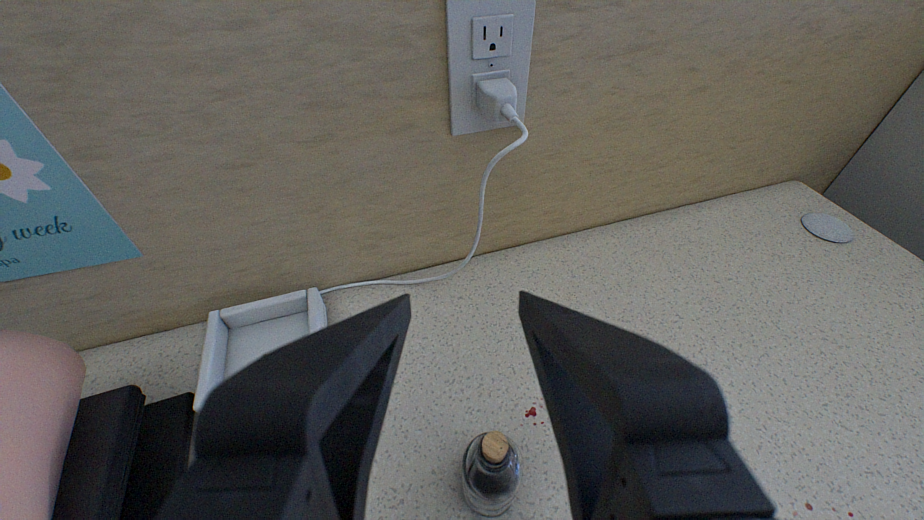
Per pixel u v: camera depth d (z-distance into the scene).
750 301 0.422
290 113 0.291
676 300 0.423
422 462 0.309
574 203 0.464
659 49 0.356
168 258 0.341
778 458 0.313
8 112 0.237
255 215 0.340
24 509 0.202
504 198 0.422
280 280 0.399
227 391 0.070
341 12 0.258
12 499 0.200
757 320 0.405
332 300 0.419
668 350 0.085
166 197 0.304
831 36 0.413
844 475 0.305
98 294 0.343
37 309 0.334
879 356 0.377
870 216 0.591
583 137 0.399
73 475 0.242
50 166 0.264
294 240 0.371
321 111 0.297
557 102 0.360
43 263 0.307
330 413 0.076
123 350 0.376
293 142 0.307
